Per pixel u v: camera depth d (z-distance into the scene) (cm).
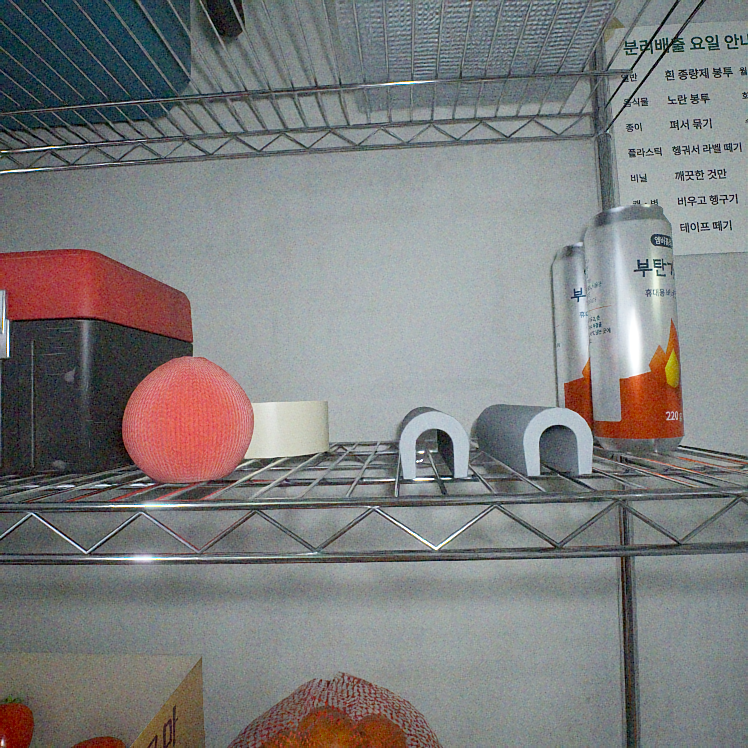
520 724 59.6
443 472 61.4
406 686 60.5
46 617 63.1
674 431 38.4
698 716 58.6
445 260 62.5
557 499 24.6
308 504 25.1
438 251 62.6
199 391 30.8
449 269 62.5
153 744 43.9
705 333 60.5
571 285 49.4
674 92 61.9
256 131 60.9
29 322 36.3
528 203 62.3
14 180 66.0
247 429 32.8
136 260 64.6
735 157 61.1
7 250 65.6
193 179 64.7
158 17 47.5
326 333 62.9
